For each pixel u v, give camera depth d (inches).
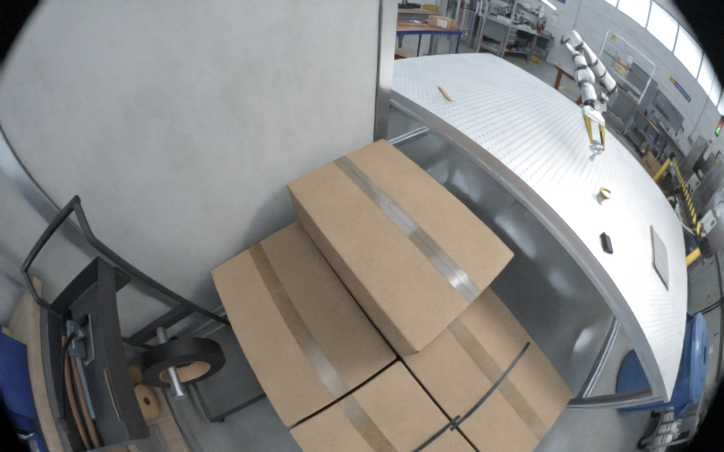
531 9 129.81
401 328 19.01
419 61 40.15
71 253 14.24
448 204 25.90
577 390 31.18
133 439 6.55
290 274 30.01
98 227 16.11
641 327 11.87
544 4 129.16
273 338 25.67
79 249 15.05
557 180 22.36
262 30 15.14
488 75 39.14
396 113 80.80
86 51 5.72
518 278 47.09
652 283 14.16
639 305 13.21
